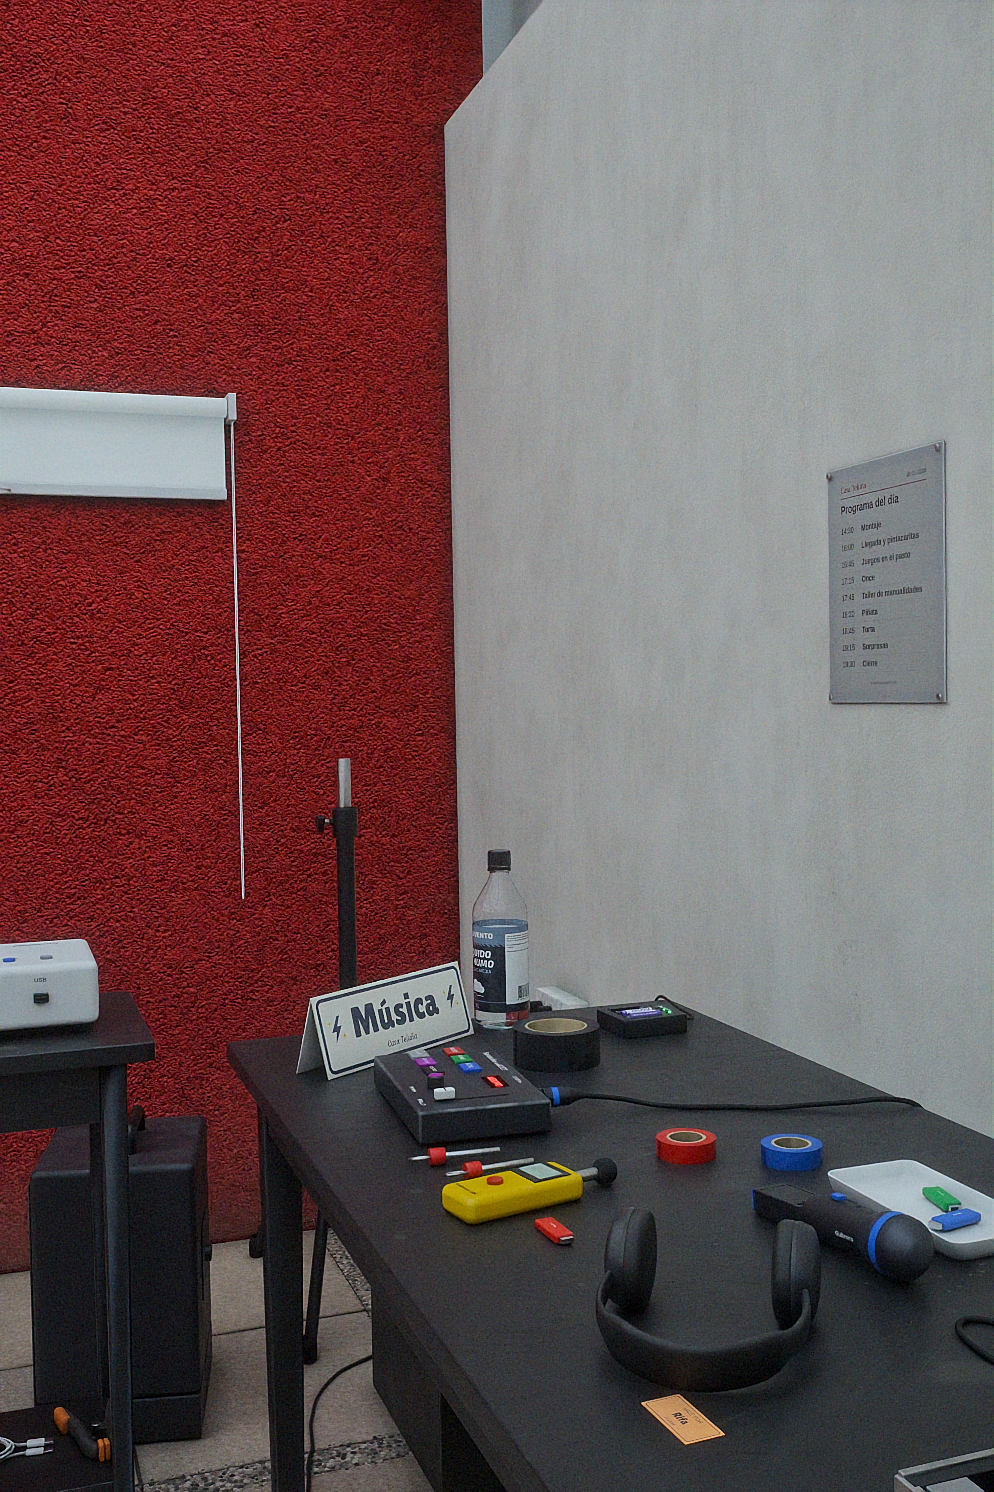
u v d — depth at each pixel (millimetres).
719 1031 2052
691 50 2246
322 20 3315
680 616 2335
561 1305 1141
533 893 3001
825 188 1906
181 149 3216
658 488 2398
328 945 3371
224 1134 3301
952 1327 1089
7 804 3127
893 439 1780
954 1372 1018
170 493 3199
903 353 1756
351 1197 1397
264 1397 2570
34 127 3112
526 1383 1013
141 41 3182
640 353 2448
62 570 3153
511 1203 1332
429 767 3443
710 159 2198
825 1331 1086
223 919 3288
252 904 3310
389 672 3405
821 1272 1197
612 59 2521
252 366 3280
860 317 1839
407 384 3402
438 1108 1554
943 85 1670
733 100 2128
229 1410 2526
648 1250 1126
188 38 3216
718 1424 952
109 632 3190
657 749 2429
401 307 3393
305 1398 2564
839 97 1869
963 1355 1043
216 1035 3289
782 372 2020
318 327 3329
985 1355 1035
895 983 1808
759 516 2091
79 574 3165
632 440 2487
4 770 3123
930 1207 1336
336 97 3330
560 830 2850
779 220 2016
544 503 2881
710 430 2223
